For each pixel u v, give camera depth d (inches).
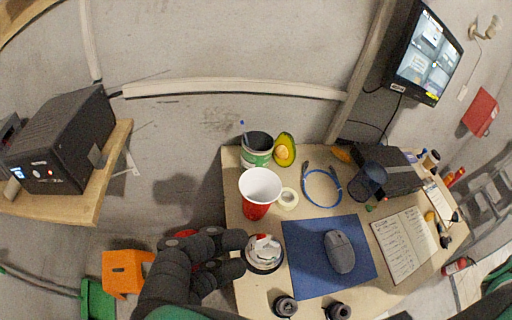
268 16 11.27
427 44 10.37
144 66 12.25
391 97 19.35
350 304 11.29
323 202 17.76
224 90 15.29
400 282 12.38
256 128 20.47
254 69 14.95
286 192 17.07
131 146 18.49
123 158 19.53
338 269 12.65
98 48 9.29
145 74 12.84
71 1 4.57
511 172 16.94
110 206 27.06
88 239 32.75
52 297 13.38
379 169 16.80
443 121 24.92
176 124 17.85
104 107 11.88
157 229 37.17
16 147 5.01
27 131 6.08
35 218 6.96
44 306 9.98
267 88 15.90
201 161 22.96
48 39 5.64
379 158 21.30
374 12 10.77
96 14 6.93
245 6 10.37
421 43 10.42
